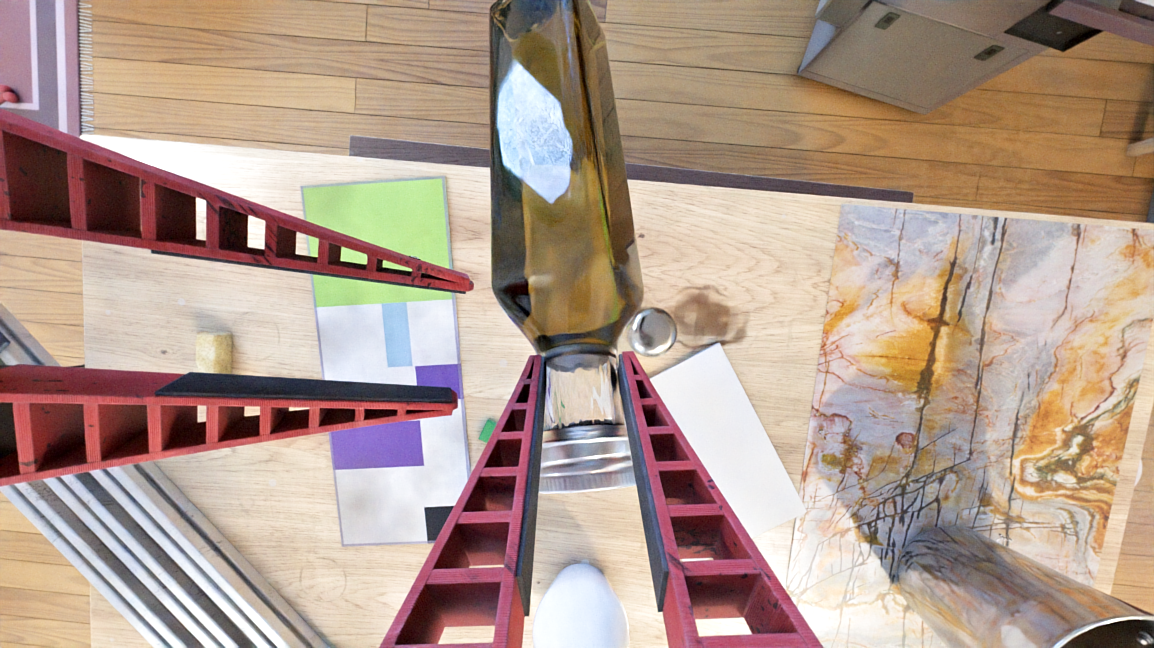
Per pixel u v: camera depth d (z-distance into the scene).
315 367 0.589
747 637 0.058
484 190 0.560
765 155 1.270
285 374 0.591
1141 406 0.561
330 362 0.584
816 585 0.596
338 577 0.617
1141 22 0.761
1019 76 1.229
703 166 1.279
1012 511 0.578
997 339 0.557
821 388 0.569
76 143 0.082
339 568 0.616
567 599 0.509
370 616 0.622
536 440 0.098
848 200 0.547
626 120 1.273
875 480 0.579
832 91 1.248
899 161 1.261
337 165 0.562
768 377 0.572
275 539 0.615
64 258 1.363
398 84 1.282
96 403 0.092
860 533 0.587
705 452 0.577
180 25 1.285
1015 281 0.549
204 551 0.582
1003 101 1.237
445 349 0.578
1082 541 0.579
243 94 1.298
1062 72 1.225
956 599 0.487
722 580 0.068
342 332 0.580
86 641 1.490
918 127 1.250
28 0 1.285
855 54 1.066
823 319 0.562
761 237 0.555
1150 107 1.227
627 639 0.506
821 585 0.595
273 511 0.611
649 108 1.267
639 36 1.249
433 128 1.291
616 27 1.249
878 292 0.555
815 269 0.557
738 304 0.564
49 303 1.379
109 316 0.591
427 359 0.580
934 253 0.549
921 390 0.566
